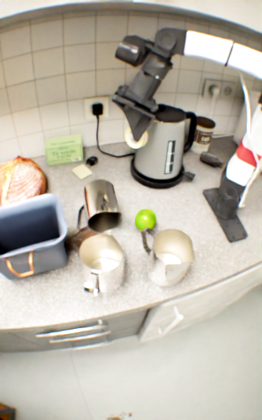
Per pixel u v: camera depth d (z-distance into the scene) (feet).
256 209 2.157
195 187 2.316
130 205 2.102
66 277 1.591
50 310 1.402
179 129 1.884
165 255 1.766
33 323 1.315
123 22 1.654
